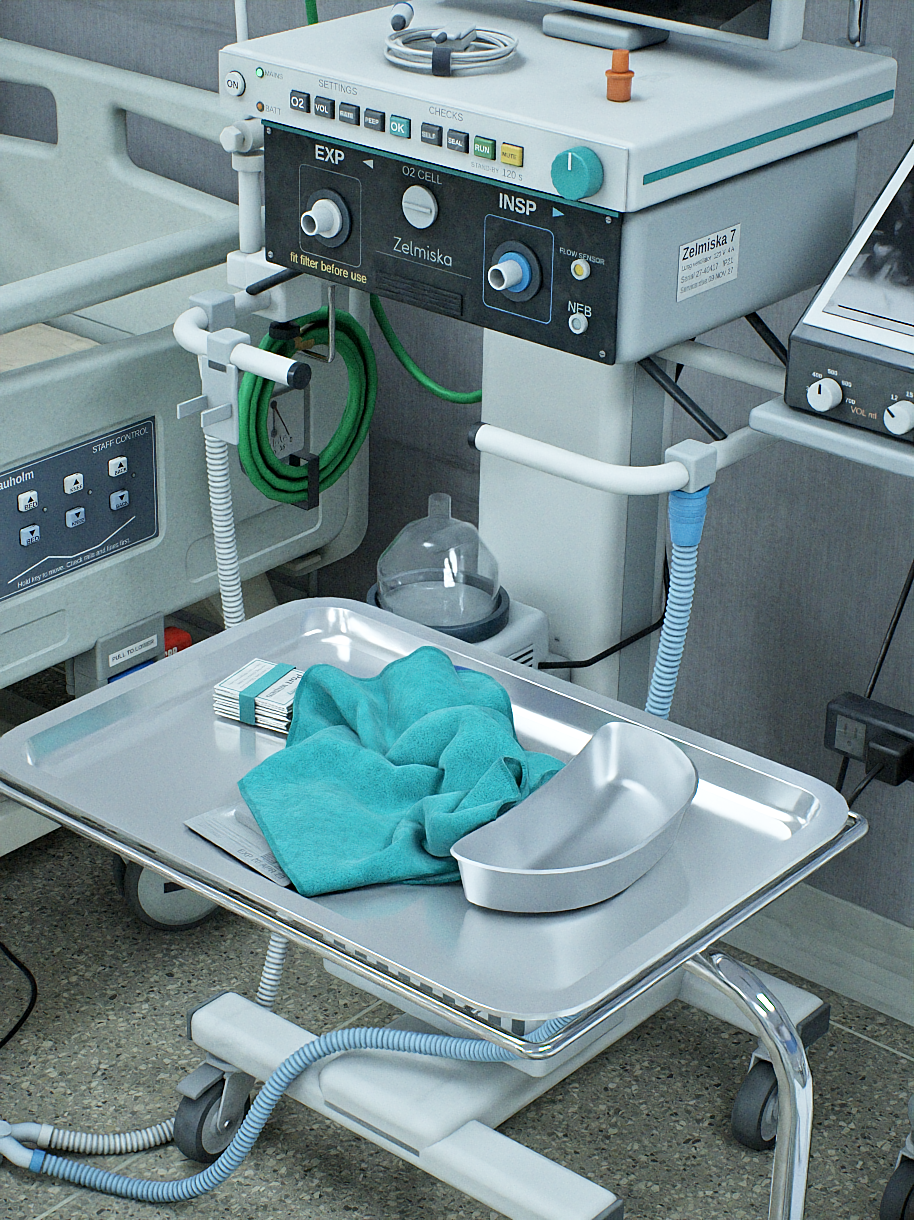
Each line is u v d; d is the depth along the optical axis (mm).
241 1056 2783
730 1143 2912
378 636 1858
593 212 2190
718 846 1626
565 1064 2771
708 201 2252
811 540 3041
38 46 3639
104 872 3398
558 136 2151
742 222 2303
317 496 2801
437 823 1568
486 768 1648
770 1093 2858
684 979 2913
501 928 1537
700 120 2181
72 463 2702
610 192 2135
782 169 2330
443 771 1657
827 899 3196
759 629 3135
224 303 2538
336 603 1883
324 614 1878
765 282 2362
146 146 3561
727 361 2441
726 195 2271
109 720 1745
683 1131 2930
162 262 2712
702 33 2324
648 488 2190
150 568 2837
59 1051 3043
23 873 3392
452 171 2276
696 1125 2940
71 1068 3014
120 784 1684
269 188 2431
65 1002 3133
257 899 1528
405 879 1580
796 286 2408
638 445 2519
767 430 2184
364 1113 2676
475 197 2270
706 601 3175
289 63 2332
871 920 3161
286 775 1654
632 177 2123
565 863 1594
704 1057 3057
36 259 3384
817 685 3105
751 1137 2859
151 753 1721
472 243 2289
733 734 3216
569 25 2408
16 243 3400
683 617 2279
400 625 1853
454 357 3316
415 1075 2695
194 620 3825
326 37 2412
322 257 2415
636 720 1730
